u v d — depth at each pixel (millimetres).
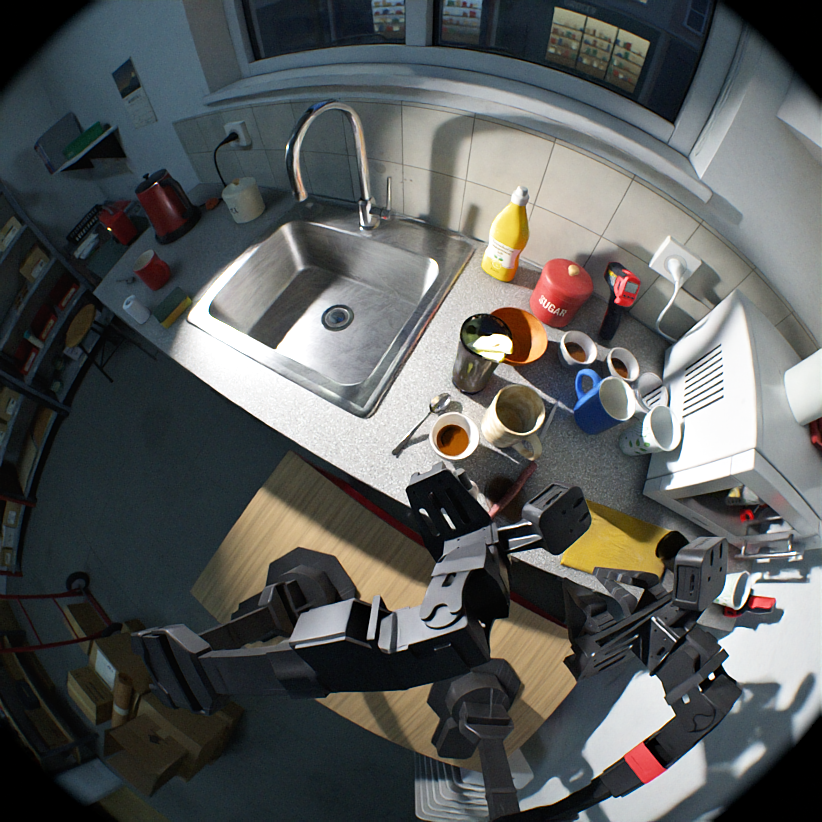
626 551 439
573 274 499
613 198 410
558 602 1162
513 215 479
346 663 150
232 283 668
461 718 392
